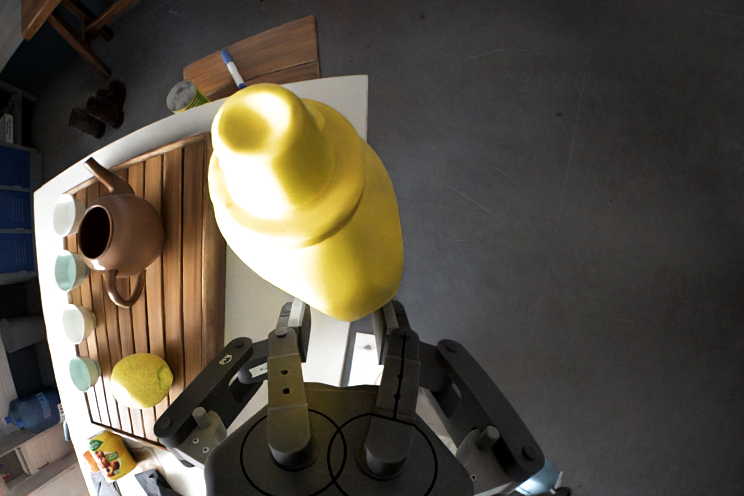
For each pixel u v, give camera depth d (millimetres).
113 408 447
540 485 140
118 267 236
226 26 395
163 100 645
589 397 501
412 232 623
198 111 197
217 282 288
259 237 55
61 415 1756
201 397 99
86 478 740
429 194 532
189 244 257
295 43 222
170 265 279
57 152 936
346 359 941
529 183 351
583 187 266
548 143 261
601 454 523
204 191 216
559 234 371
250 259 76
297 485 70
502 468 56
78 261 300
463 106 324
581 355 476
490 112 298
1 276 1137
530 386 626
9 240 1083
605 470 526
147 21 424
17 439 1743
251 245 69
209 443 95
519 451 51
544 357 560
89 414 488
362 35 305
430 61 284
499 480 55
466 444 65
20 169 909
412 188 547
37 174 1024
